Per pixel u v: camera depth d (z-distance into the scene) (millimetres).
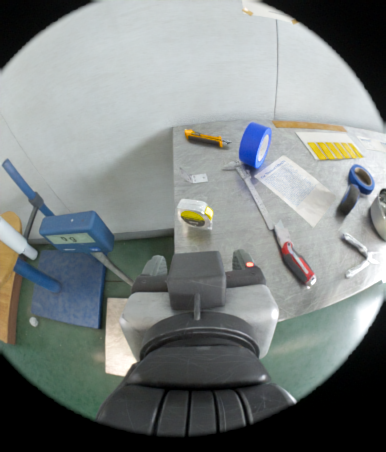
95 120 694
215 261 118
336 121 642
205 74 564
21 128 650
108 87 586
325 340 790
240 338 82
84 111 653
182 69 550
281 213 439
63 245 592
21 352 958
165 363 72
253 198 476
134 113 687
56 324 1128
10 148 722
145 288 134
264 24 374
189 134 646
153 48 481
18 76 446
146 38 448
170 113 696
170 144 816
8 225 583
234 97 634
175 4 344
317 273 339
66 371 902
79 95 593
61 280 1286
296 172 501
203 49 486
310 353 776
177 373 68
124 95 621
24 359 920
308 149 546
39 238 1487
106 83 572
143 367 72
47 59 435
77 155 828
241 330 83
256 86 586
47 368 900
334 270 330
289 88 569
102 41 434
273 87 579
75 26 359
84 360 964
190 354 75
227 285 126
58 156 818
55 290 1193
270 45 439
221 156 578
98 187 1011
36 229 1361
